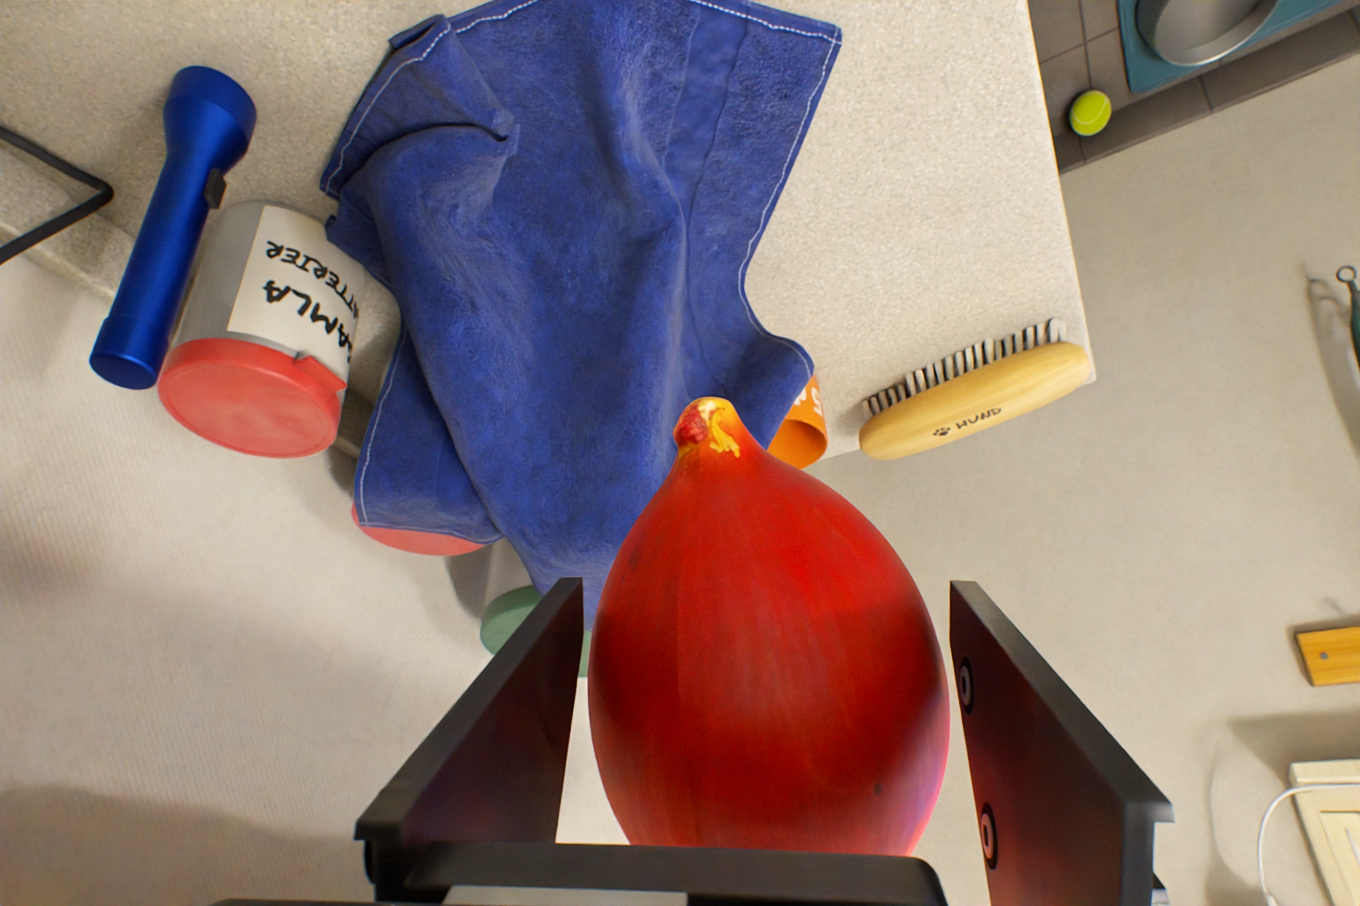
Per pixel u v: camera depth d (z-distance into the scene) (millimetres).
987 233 525
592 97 427
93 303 519
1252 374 1285
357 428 658
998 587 1346
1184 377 1332
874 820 136
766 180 485
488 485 463
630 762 142
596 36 405
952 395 605
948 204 506
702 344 521
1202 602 1201
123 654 491
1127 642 1227
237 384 470
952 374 617
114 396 518
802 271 551
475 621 753
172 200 408
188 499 544
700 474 153
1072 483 1353
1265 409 1258
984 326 597
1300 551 1168
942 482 1461
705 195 494
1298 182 1364
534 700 126
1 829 430
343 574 638
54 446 483
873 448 656
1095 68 1501
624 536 448
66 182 500
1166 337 1370
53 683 459
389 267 448
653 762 138
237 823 529
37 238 434
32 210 485
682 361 507
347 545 646
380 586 666
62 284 506
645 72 429
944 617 1369
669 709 136
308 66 436
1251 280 1339
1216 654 1169
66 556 476
